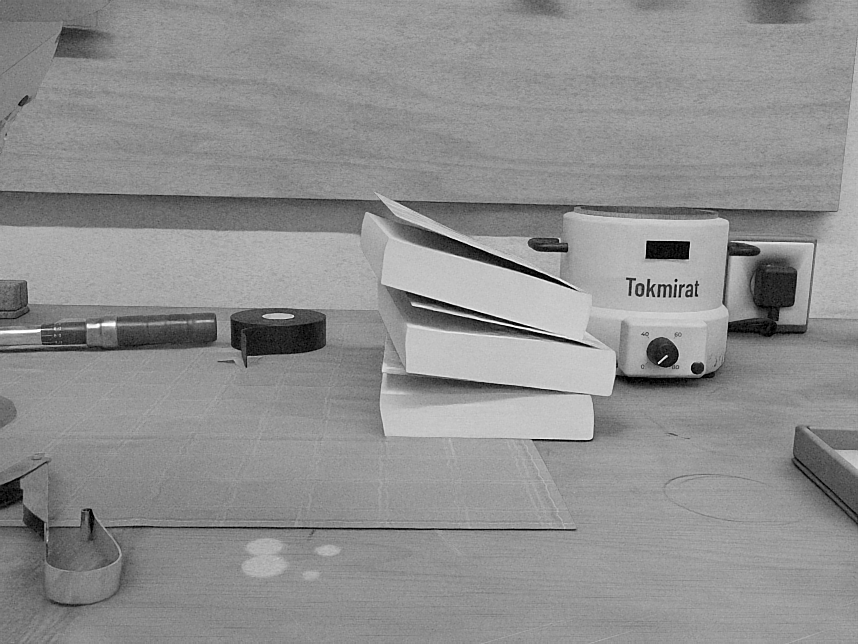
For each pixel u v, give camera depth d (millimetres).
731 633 344
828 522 452
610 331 718
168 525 424
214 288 1010
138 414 596
